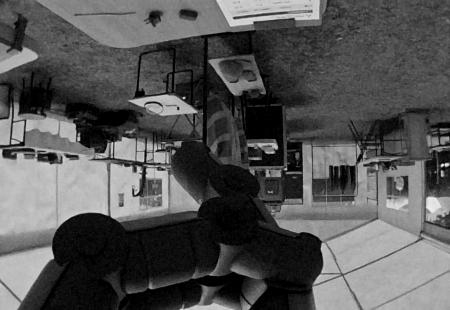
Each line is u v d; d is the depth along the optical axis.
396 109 3.944
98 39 0.680
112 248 0.056
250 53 1.972
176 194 8.387
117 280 0.055
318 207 7.392
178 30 0.671
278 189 5.207
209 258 0.065
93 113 3.905
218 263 0.070
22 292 2.575
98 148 4.432
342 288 3.947
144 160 6.731
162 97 2.206
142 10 0.566
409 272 3.257
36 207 3.644
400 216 5.245
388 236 5.211
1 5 1.272
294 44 2.167
